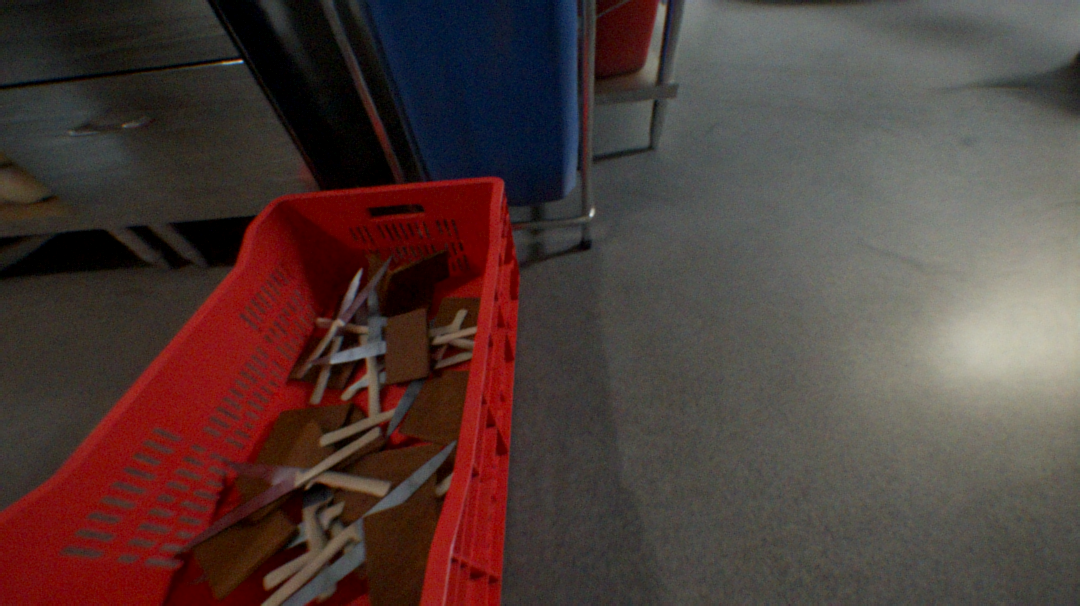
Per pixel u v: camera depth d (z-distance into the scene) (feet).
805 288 2.060
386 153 1.976
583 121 1.853
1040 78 3.616
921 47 4.546
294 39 1.869
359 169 2.417
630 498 1.420
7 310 2.645
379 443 1.576
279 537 1.300
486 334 1.270
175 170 1.951
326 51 2.134
